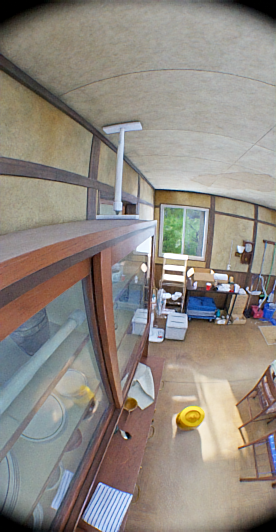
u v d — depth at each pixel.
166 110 0.456
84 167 0.686
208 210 2.855
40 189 0.449
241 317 2.958
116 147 0.953
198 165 1.245
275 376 0.959
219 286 2.864
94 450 0.234
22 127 0.250
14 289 0.093
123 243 0.360
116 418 0.406
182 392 1.511
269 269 2.842
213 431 0.880
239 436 0.720
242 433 0.741
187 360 2.064
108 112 0.475
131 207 1.794
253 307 2.986
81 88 0.271
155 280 3.534
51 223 0.557
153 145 0.914
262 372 1.497
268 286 2.952
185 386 1.601
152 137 0.780
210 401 1.299
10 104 0.163
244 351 2.034
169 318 2.640
